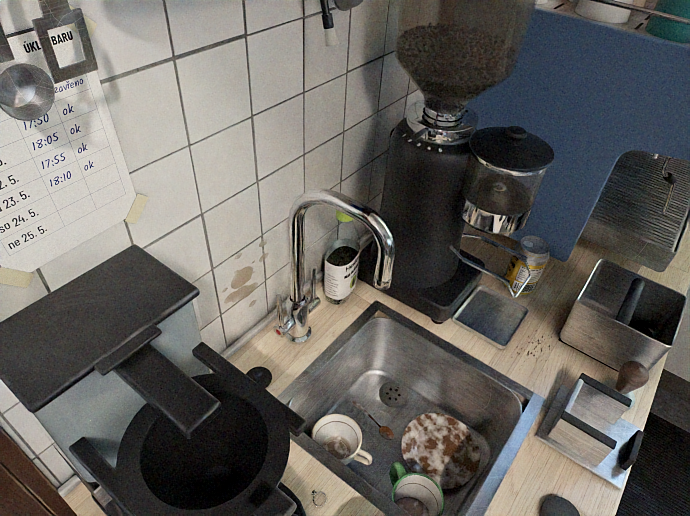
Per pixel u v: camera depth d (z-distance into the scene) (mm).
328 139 790
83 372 387
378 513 655
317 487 676
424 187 765
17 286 469
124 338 411
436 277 897
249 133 635
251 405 466
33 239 458
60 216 470
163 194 566
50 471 622
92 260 526
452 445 896
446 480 838
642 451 1675
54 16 341
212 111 568
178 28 482
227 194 654
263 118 643
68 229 484
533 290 966
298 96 680
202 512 386
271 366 819
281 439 436
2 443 529
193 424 370
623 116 770
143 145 513
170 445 456
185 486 451
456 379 883
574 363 858
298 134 720
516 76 842
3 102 347
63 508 663
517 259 922
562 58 780
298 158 750
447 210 795
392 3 759
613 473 704
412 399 970
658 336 876
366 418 934
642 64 716
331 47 689
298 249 722
